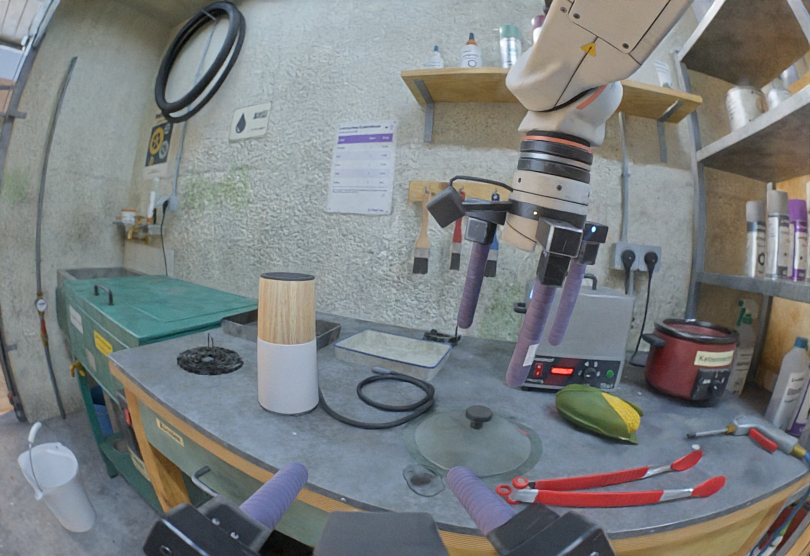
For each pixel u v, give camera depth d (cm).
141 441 41.5
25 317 80.7
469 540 20.4
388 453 32.2
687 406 35.5
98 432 74.8
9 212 70.7
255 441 30.5
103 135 120.8
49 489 32.8
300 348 38.4
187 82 128.6
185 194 124.3
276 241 106.1
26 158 76.0
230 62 110.7
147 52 131.8
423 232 84.1
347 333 79.4
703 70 56.6
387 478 27.5
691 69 59.5
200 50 127.0
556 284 19.4
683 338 38.4
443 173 88.0
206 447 30.6
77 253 114.8
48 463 45.7
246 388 43.0
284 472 14.0
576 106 20.0
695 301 61.1
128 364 39.5
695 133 59.8
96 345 60.0
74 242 112.6
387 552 5.0
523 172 23.5
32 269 86.6
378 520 6.8
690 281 63.6
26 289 82.6
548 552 5.5
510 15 80.2
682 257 65.6
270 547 57.7
